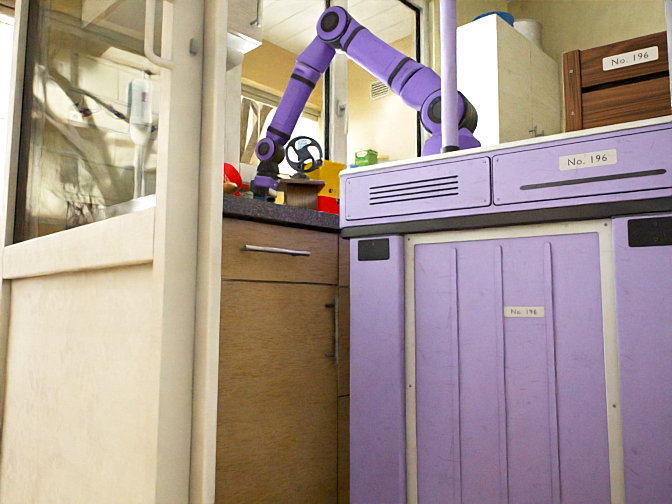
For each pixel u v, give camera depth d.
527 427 0.952
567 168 0.925
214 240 0.790
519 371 0.967
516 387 0.968
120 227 0.886
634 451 0.838
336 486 1.455
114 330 0.924
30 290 1.267
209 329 0.775
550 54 3.518
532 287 0.967
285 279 1.374
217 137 0.805
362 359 1.125
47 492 1.091
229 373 1.235
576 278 0.928
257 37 1.689
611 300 0.892
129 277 0.899
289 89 1.678
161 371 0.758
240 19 1.646
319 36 1.633
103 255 0.926
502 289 0.997
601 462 0.883
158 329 0.769
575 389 0.914
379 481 1.079
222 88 0.818
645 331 0.844
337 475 1.464
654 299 0.841
